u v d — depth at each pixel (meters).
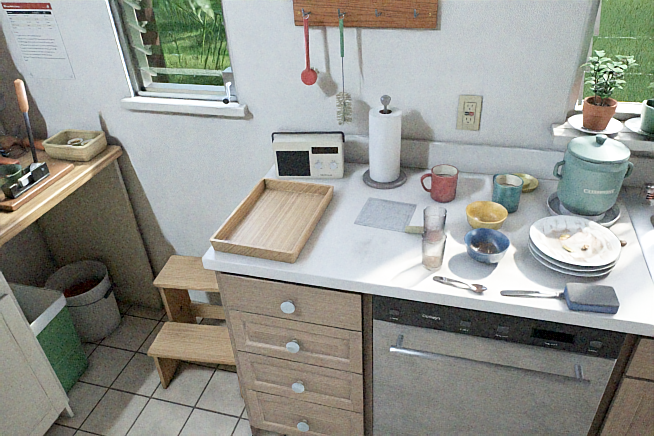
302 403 1.686
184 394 2.135
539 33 1.445
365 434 1.720
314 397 1.649
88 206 2.294
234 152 1.960
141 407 2.092
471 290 1.242
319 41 1.630
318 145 1.663
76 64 1.933
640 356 1.206
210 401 2.100
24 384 1.775
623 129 1.513
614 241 1.291
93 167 1.935
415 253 1.372
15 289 2.147
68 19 1.834
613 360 1.225
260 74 1.749
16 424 1.761
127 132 2.048
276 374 1.637
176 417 2.045
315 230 1.484
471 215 1.472
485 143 1.668
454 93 1.605
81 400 2.135
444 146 1.692
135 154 2.101
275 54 1.694
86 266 2.455
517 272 1.289
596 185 1.356
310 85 1.722
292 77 1.723
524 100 1.558
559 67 1.480
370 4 1.508
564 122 1.561
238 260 1.384
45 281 2.548
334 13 1.551
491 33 1.479
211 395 2.125
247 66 1.746
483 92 1.578
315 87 1.721
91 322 2.341
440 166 1.584
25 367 1.770
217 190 2.089
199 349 2.046
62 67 1.956
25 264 2.418
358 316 1.388
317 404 1.667
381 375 1.486
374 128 1.578
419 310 1.302
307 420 1.735
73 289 2.433
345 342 1.472
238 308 1.506
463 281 1.270
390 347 1.332
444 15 1.486
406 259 1.353
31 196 1.741
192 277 2.077
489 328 1.272
